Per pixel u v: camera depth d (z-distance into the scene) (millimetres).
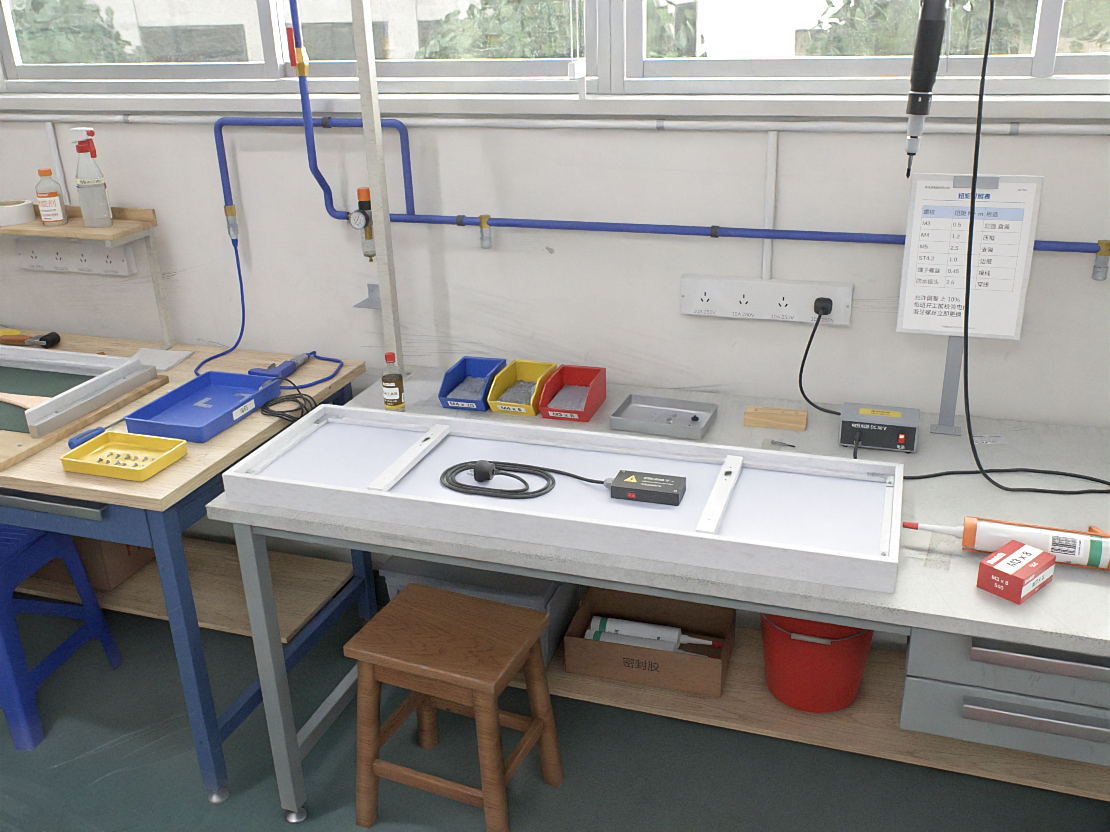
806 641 2155
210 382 2513
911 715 1645
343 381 2569
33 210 2749
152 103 2609
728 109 2160
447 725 2528
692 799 2275
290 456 2064
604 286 2425
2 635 2408
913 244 2041
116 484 2032
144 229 2664
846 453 2059
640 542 1699
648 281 2385
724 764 2373
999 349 2188
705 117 2206
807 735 2179
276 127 2549
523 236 2444
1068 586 1593
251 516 1909
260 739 2502
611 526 1705
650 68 2289
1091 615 1521
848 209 2181
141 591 2789
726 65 2234
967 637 1563
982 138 2047
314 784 2354
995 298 2029
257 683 2428
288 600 2725
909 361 2259
